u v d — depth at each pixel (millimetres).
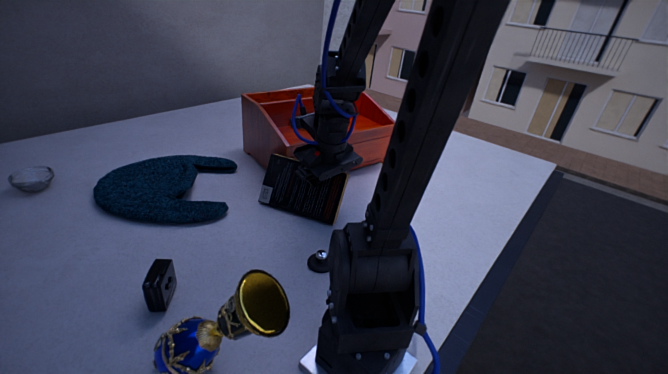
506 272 625
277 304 355
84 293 503
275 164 732
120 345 439
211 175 831
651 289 1845
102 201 666
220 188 783
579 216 2437
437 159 262
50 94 990
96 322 464
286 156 750
